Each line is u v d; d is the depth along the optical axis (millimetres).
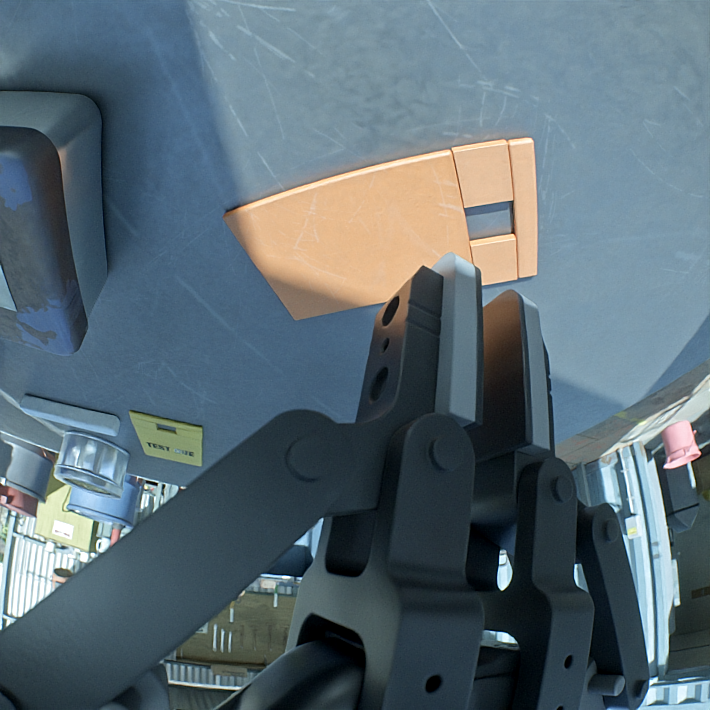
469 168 87
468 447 54
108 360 170
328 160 90
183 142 82
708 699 1071
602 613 55
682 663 1902
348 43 64
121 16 50
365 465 51
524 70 65
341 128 82
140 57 60
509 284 125
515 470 63
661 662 1594
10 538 2551
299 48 64
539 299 131
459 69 67
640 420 2293
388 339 72
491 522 66
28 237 61
